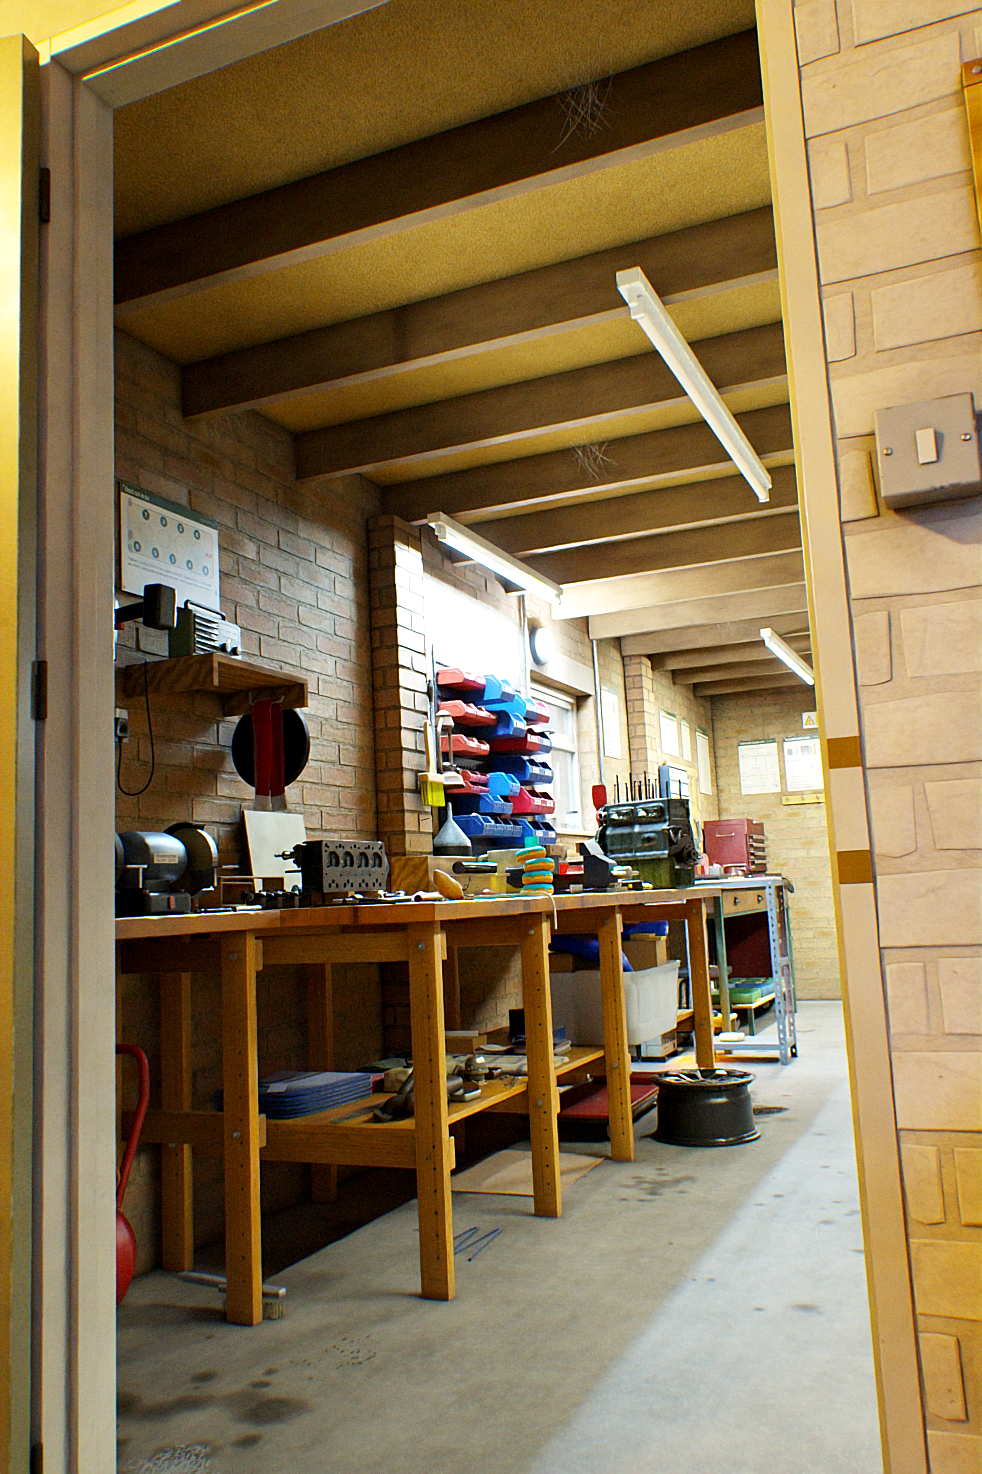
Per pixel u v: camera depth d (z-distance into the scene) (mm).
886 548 1040
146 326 3202
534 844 4867
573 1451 1896
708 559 5211
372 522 4385
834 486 1064
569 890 3645
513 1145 4224
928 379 1042
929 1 1078
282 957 2945
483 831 4650
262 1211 3396
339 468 3901
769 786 9089
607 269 2919
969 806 989
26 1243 1312
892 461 1006
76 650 1468
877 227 1075
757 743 9163
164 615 2861
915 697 1018
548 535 4882
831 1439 1896
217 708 3439
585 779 6601
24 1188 1316
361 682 4234
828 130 1103
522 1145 4216
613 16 2145
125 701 3078
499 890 3929
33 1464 1292
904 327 1055
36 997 1377
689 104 2225
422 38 2177
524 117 2369
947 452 989
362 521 4366
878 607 1039
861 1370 2156
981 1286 948
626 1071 3926
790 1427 1944
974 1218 954
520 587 5571
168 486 3332
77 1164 1380
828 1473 1788
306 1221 3343
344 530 4234
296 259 2608
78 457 1502
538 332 3001
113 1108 1457
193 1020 3199
